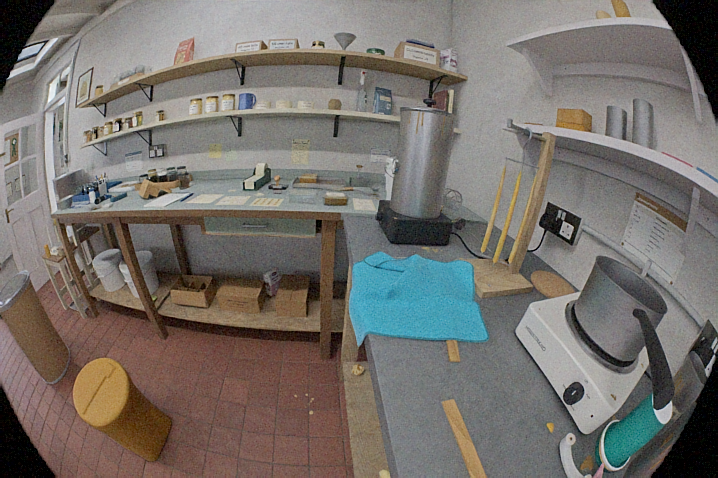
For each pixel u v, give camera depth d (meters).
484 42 0.780
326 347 1.208
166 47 0.849
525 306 0.410
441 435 0.191
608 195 0.365
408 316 0.380
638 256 0.265
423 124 0.535
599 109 0.333
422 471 0.152
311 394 1.029
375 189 1.197
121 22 0.569
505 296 0.444
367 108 1.247
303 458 0.700
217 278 1.509
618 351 0.149
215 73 1.026
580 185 0.466
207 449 0.618
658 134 0.152
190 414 0.750
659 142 0.157
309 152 1.324
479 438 0.179
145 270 1.137
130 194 0.956
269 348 1.269
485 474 0.131
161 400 0.748
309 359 1.244
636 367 0.128
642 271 0.240
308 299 1.407
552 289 0.451
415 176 0.593
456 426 0.197
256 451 0.686
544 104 0.552
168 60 0.902
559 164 0.542
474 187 1.060
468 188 1.114
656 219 0.206
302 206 0.883
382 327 0.355
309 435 0.815
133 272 0.892
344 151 1.345
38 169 0.717
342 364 1.028
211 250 1.514
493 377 0.261
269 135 1.250
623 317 0.151
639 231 0.264
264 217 0.829
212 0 0.764
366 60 0.982
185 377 0.935
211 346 1.186
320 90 1.173
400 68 1.049
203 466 0.529
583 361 0.184
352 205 0.945
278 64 1.060
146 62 0.853
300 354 1.265
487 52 0.783
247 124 1.202
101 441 0.316
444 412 0.220
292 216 0.840
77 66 0.554
